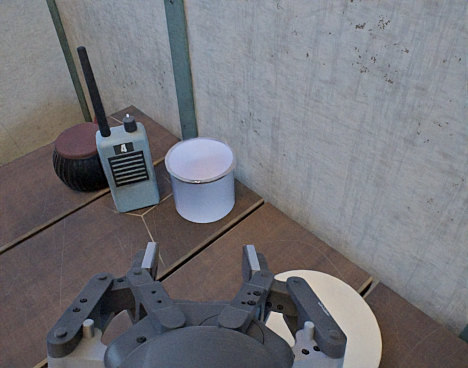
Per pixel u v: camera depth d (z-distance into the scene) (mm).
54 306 439
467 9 282
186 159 542
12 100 927
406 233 424
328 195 489
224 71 526
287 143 500
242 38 470
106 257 485
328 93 413
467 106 314
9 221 532
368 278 453
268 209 534
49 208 548
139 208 543
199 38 533
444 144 344
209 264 473
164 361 134
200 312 200
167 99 683
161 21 582
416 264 435
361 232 477
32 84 941
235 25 469
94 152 533
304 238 497
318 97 426
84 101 1009
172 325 176
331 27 372
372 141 400
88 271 471
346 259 472
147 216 532
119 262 479
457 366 381
